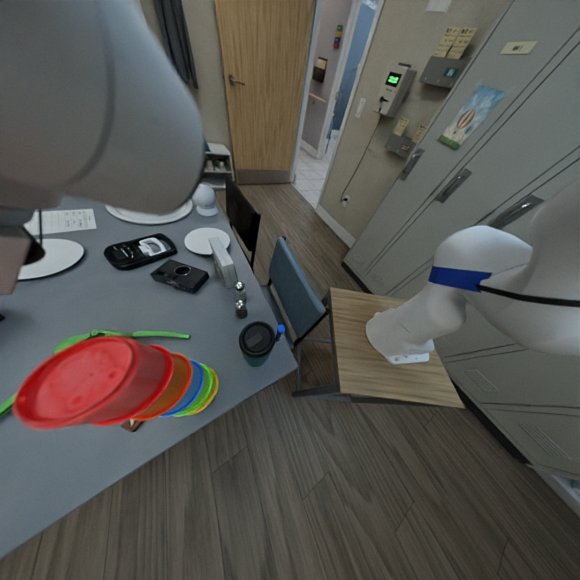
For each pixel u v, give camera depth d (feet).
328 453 3.108
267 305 1.956
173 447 2.809
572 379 2.729
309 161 12.869
